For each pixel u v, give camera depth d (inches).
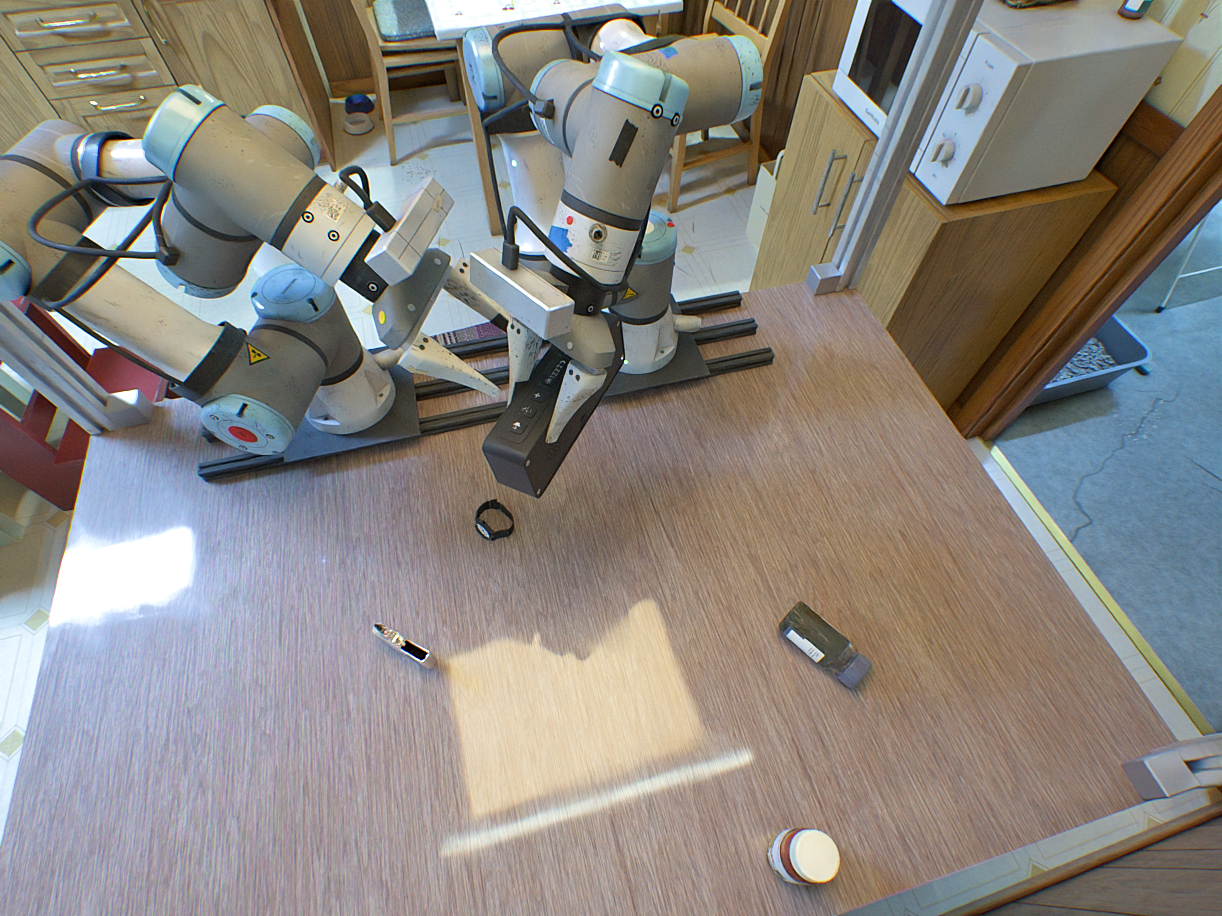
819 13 83.49
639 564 30.70
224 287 20.10
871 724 26.78
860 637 28.84
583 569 30.52
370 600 29.52
